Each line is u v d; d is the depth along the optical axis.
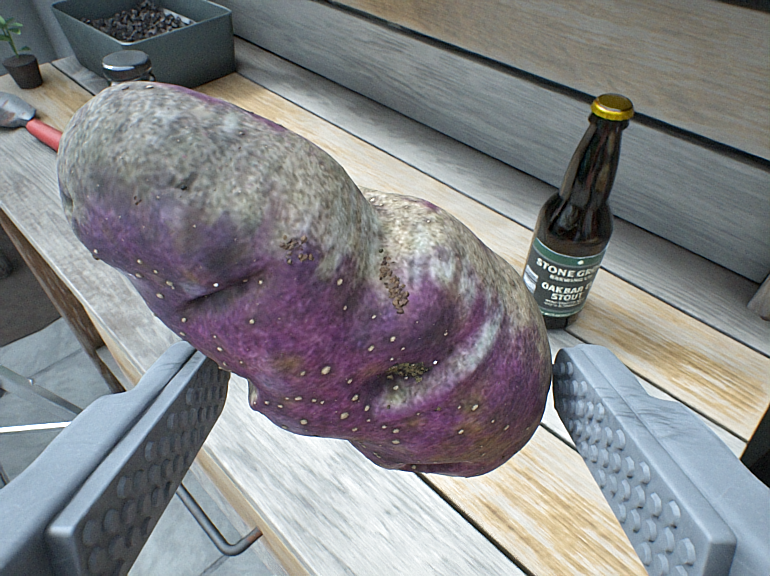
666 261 0.613
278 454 0.443
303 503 0.415
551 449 0.448
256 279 0.076
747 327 0.545
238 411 0.471
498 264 0.103
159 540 1.206
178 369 0.100
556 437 0.458
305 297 0.076
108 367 1.269
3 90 0.895
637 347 0.525
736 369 0.508
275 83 0.923
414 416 0.093
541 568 0.383
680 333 0.538
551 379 0.117
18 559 0.057
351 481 0.427
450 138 0.800
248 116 0.081
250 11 0.982
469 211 0.676
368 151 0.773
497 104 0.701
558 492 0.423
